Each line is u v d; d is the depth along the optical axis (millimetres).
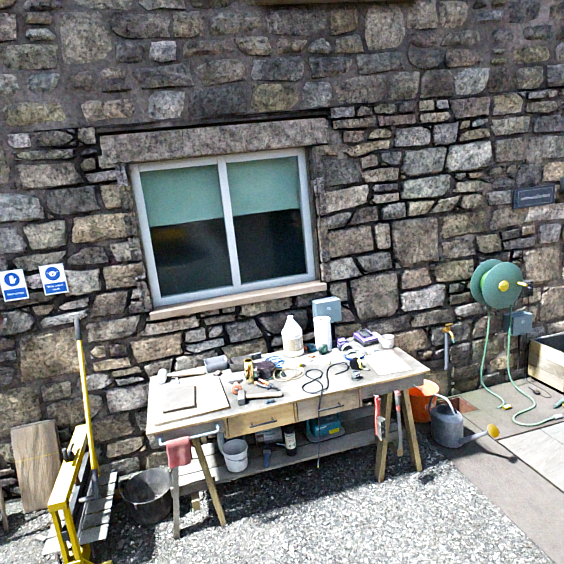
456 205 3537
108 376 3141
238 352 3326
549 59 3461
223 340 3283
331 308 3294
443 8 3149
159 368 3204
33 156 2724
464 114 3357
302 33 2967
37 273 2888
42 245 2850
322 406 2633
